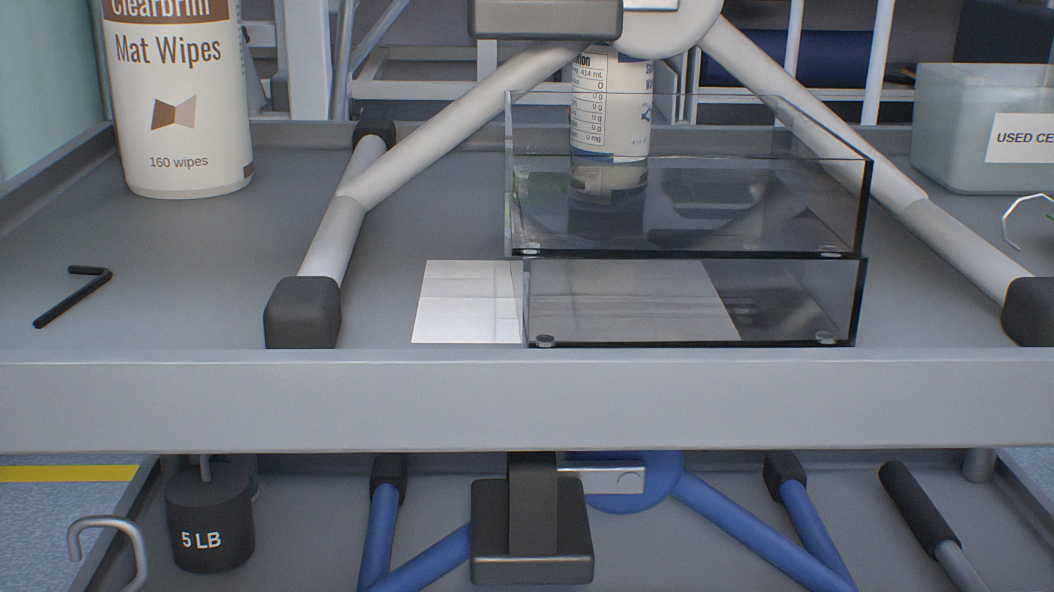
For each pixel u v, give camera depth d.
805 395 0.490
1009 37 2.358
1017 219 0.766
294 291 0.517
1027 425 0.503
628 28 0.631
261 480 1.035
